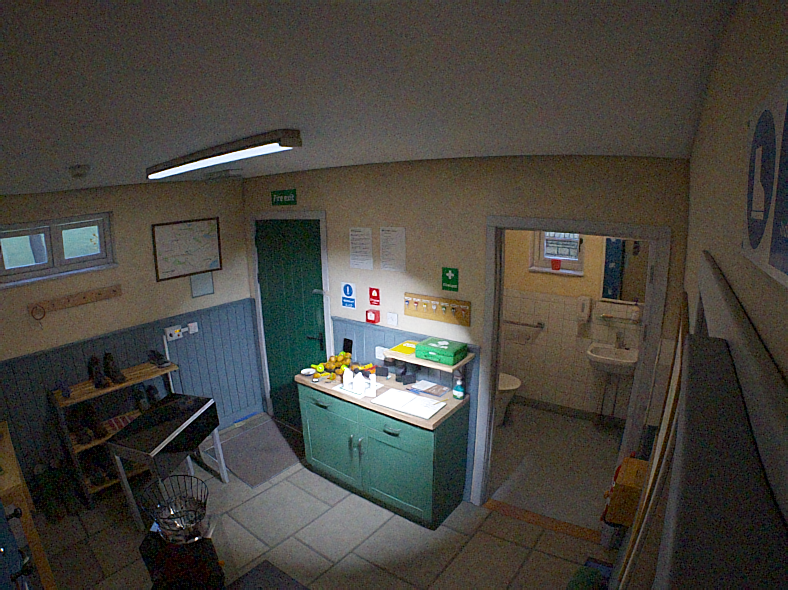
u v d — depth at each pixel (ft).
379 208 9.639
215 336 12.498
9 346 7.535
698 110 2.639
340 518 9.154
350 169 9.934
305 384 10.054
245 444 12.137
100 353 9.503
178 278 11.295
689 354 0.745
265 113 3.404
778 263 0.542
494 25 1.616
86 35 1.292
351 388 9.421
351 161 8.805
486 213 8.113
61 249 8.761
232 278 12.809
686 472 0.399
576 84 2.471
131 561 7.035
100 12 1.149
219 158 5.110
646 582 2.262
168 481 9.992
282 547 8.108
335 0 1.363
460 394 8.780
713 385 0.599
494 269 8.194
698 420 0.502
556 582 6.877
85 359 9.150
